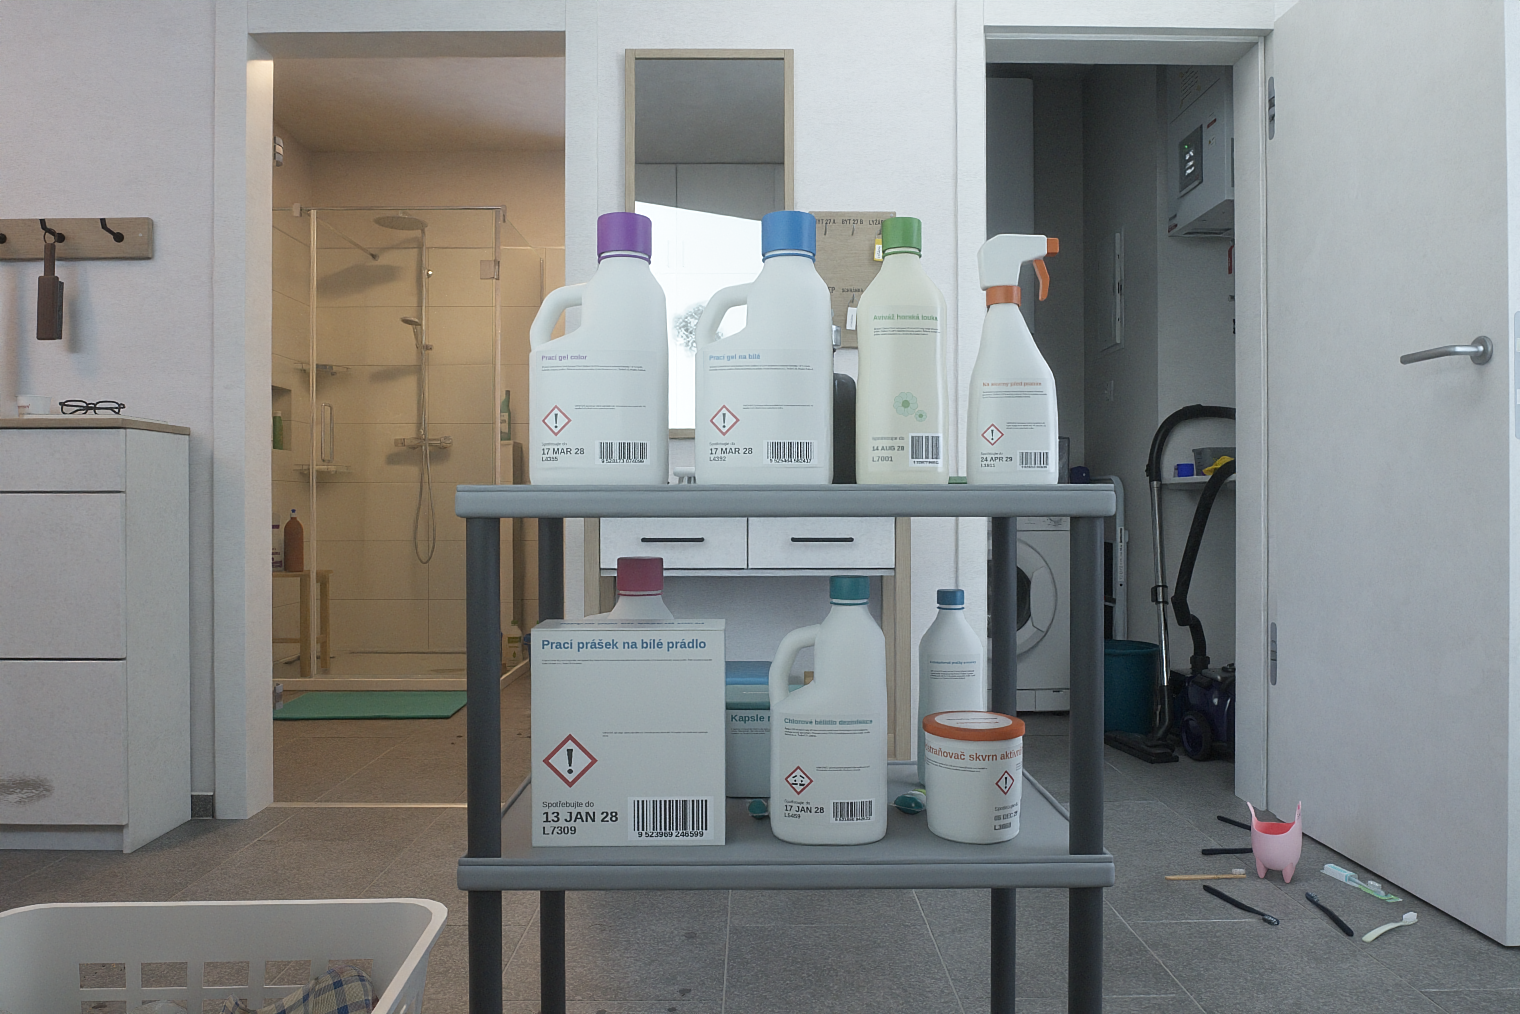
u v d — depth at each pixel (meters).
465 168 5.079
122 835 2.233
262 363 2.552
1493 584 1.745
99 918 1.258
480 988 0.929
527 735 3.375
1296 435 2.356
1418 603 1.938
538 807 0.973
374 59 4.016
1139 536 3.616
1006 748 0.978
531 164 5.082
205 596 2.473
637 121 2.466
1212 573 3.448
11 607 2.190
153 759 2.305
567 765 0.973
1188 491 3.447
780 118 2.469
